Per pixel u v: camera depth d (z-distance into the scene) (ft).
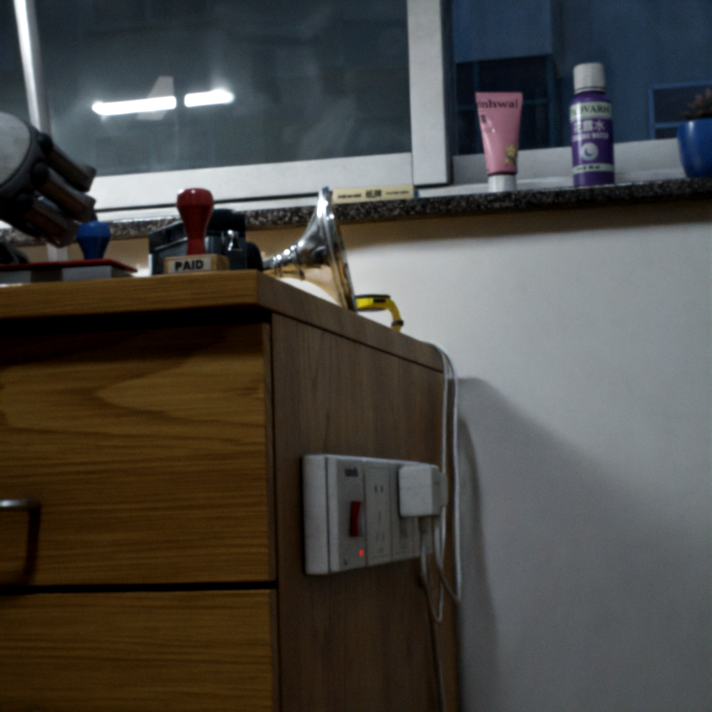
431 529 4.976
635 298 5.797
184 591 3.718
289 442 3.868
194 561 3.713
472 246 5.948
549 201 5.796
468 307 5.933
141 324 3.980
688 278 5.759
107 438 3.786
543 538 5.805
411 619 5.079
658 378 5.756
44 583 3.793
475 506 5.870
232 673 3.672
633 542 5.731
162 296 3.712
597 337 5.817
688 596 5.673
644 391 5.764
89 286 3.755
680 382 5.737
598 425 5.791
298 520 3.909
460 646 5.842
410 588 5.087
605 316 5.816
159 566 3.732
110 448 3.782
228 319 3.929
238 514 3.698
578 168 5.888
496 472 5.862
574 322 5.840
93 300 3.750
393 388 4.996
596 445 5.787
